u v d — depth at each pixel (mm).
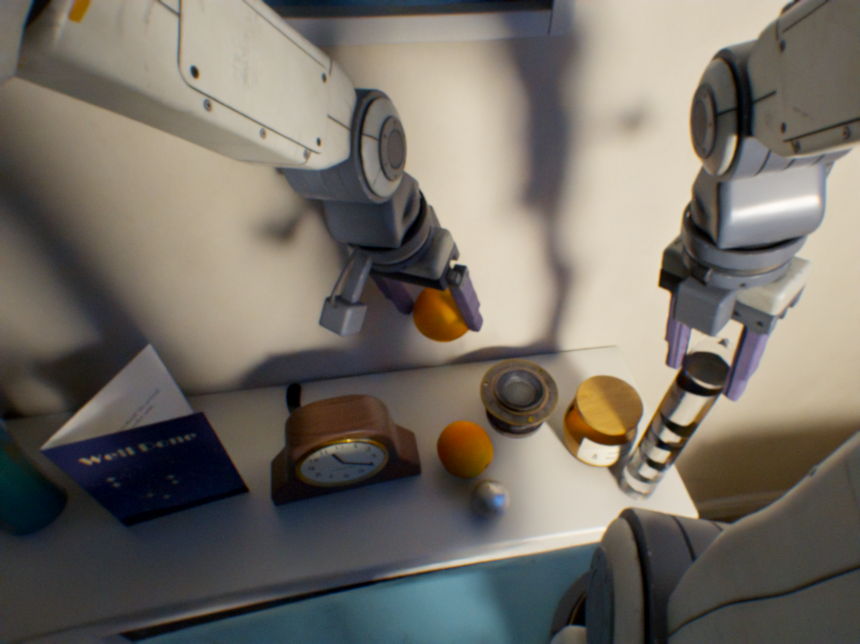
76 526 638
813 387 1019
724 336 853
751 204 316
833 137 212
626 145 564
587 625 321
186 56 205
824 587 159
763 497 1388
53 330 629
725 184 315
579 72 498
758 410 1058
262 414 731
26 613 586
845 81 200
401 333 727
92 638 692
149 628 736
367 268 413
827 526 160
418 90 486
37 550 623
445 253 444
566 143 550
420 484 672
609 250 673
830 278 785
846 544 153
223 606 703
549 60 486
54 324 623
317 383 764
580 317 762
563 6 426
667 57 503
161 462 570
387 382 768
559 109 521
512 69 486
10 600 594
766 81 254
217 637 383
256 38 238
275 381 760
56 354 657
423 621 389
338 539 629
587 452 660
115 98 208
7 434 558
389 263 425
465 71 480
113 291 601
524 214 608
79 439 540
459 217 597
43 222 530
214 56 217
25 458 589
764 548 187
